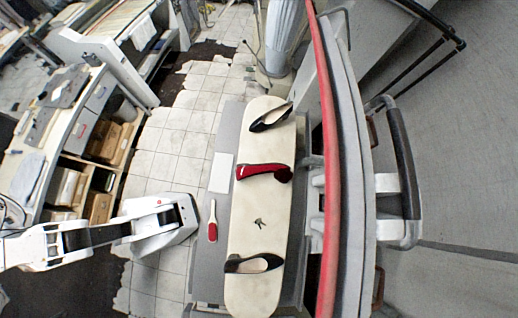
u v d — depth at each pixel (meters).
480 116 0.317
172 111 1.773
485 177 0.290
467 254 0.287
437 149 0.491
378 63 0.896
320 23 0.300
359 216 0.159
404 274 0.505
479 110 0.319
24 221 0.269
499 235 0.212
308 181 0.900
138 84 1.301
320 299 0.101
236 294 0.478
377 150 0.890
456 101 0.407
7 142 0.786
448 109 0.444
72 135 0.725
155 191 1.435
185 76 1.991
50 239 0.336
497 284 0.169
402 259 0.545
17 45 1.735
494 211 0.243
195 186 1.521
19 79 1.551
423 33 0.524
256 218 0.594
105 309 0.887
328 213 0.127
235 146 0.894
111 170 1.279
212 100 1.897
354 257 0.145
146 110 1.596
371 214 0.179
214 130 1.760
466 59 0.345
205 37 2.346
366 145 0.212
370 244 0.166
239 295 0.477
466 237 0.310
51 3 1.326
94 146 1.083
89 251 0.452
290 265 0.706
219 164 0.836
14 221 0.238
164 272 1.172
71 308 0.773
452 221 0.376
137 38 1.042
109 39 0.822
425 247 0.455
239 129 0.934
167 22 1.620
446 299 0.292
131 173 1.450
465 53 0.345
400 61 0.703
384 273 0.314
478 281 0.223
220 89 1.971
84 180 0.878
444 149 0.459
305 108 1.206
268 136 0.724
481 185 0.299
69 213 0.725
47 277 0.808
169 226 0.971
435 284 0.355
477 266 0.243
